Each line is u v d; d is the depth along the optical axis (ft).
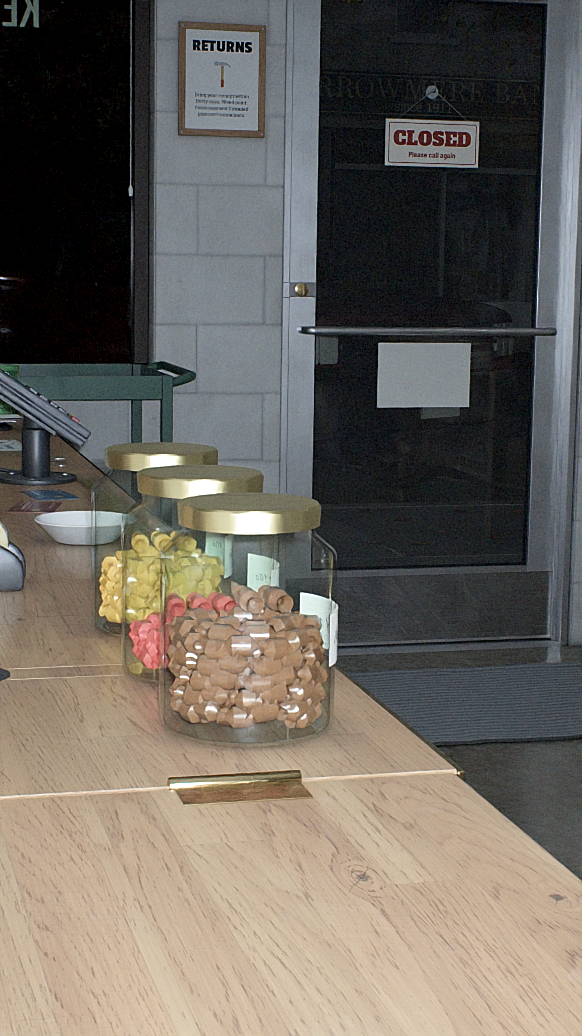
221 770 3.570
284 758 3.663
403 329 17.863
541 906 2.853
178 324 17.266
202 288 17.258
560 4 18.020
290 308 17.778
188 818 3.265
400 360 18.210
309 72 17.478
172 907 2.822
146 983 2.528
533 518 18.771
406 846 3.131
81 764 3.596
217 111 17.024
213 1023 2.401
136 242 17.329
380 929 2.745
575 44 18.067
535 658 18.203
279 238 17.379
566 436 18.571
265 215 17.311
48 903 2.830
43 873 2.965
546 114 18.153
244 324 17.428
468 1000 2.489
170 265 17.147
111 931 2.718
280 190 17.312
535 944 2.696
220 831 3.195
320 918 2.786
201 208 17.145
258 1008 2.451
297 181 17.607
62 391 15.009
